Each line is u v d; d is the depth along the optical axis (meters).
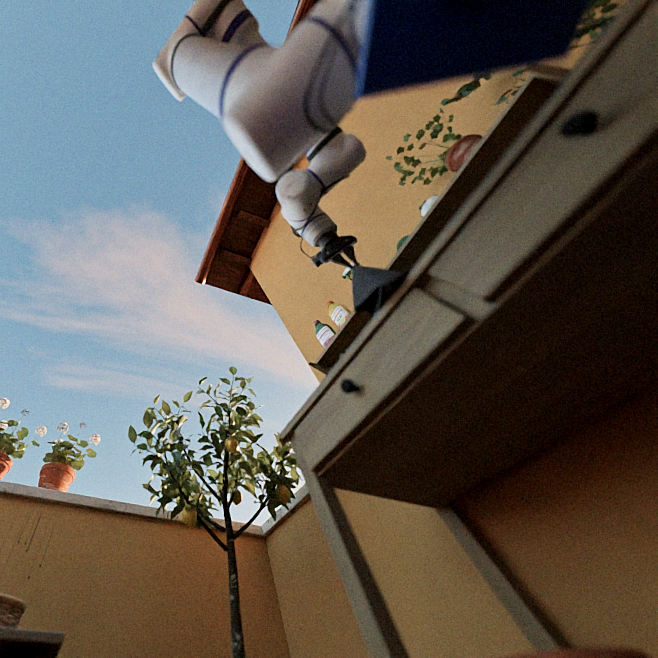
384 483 0.721
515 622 0.637
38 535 1.250
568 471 0.623
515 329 0.470
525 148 0.448
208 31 0.797
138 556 1.304
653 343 0.483
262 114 0.452
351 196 1.643
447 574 0.773
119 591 1.184
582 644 0.550
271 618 1.273
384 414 0.584
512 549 0.671
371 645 0.480
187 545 1.406
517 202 0.442
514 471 0.703
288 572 1.325
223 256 2.967
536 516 0.650
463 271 0.490
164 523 1.455
